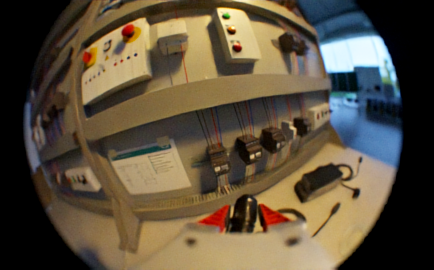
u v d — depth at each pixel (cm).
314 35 29.9
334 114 252.6
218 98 24.6
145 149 27.9
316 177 25.6
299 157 38.4
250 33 23.3
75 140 17.5
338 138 40.6
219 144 30.4
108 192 23.7
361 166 15.1
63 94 12.1
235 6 22.0
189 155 31.5
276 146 28.9
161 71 25.0
